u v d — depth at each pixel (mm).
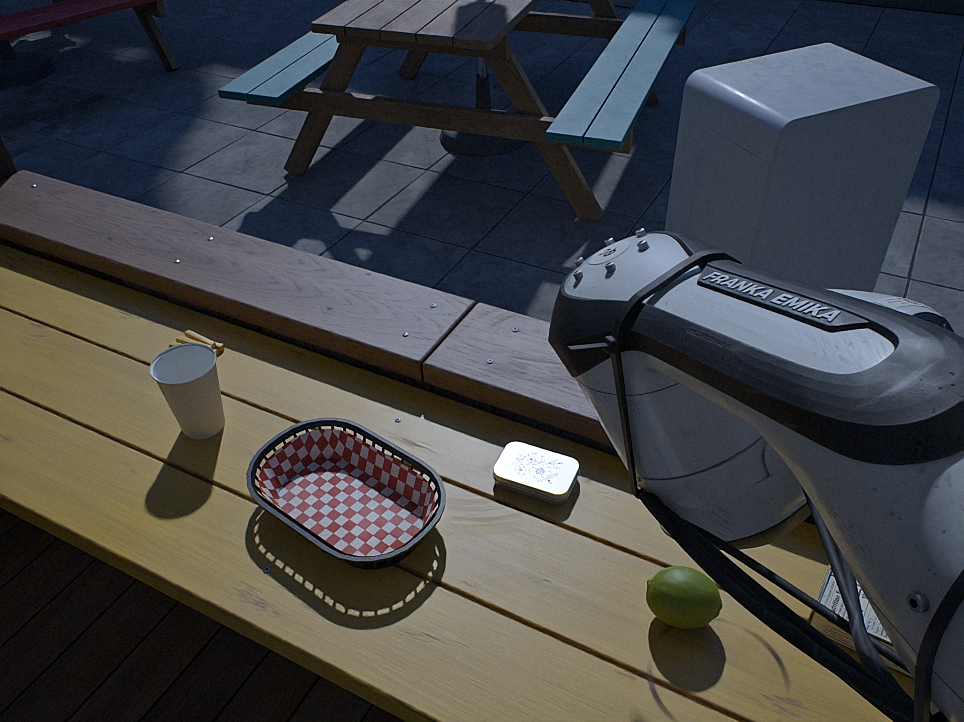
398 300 1168
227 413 1065
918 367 258
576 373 429
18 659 1849
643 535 896
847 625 360
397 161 3775
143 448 1019
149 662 1834
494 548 887
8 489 972
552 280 2985
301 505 937
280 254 1272
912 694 750
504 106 4245
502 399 1022
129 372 1135
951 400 246
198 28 5361
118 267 1272
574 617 819
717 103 2091
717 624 810
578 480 961
